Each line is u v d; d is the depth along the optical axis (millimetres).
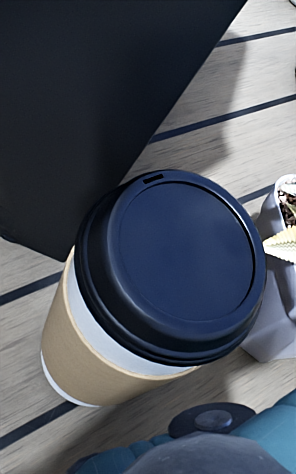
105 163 246
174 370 216
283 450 58
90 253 203
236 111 413
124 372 216
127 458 96
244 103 420
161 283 203
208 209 226
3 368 270
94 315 199
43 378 275
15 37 207
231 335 207
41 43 207
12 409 264
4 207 280
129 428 281
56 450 263
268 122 421
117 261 197
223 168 383
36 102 228
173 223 216
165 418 290
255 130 412
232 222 228
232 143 397
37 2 195
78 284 203
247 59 444
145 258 205
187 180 225
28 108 231
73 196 265
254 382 319
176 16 190
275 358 324
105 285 196
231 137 399
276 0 496
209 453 55
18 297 288
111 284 195
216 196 229
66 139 240
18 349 277
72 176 255
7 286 289
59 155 247
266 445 58
